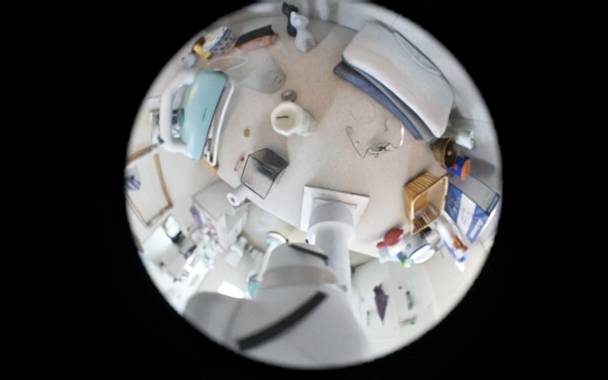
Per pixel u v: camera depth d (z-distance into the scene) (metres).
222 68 0.140
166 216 0.325
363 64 0.088
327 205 0.278
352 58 0.086
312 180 0.284
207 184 0.875
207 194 0.823
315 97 0.195
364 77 0.127
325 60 0.146
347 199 0.284
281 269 0.066
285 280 0.054
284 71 0.167
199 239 0.901
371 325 0.612
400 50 0.053
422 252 0.249
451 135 0.115
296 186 0.298
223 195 0.963
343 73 0.133
